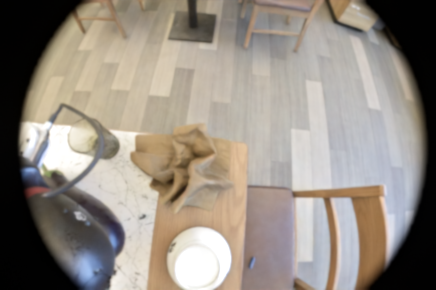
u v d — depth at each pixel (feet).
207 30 4.818
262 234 2.183
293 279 2.087
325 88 4.696
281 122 4.276
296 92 4.560
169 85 4.287
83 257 0.375
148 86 4.232
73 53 4.346
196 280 1.072
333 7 5.473
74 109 0.737
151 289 1.170
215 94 4.327
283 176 3.913
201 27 4.834
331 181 3.979
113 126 3.883
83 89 4.069
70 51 4.359
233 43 4.832
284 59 4.837
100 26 4.676
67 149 1.385
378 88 4.943
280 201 2.329
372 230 1.329
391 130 4.561
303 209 3.750
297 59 4.887
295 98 4.504
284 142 4.139
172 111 4.106
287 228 2.242
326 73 4.854
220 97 4.317
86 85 4.105
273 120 4.272
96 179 1.346
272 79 4.602
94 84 4.130
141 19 4.842
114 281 1.153
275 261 2.109
